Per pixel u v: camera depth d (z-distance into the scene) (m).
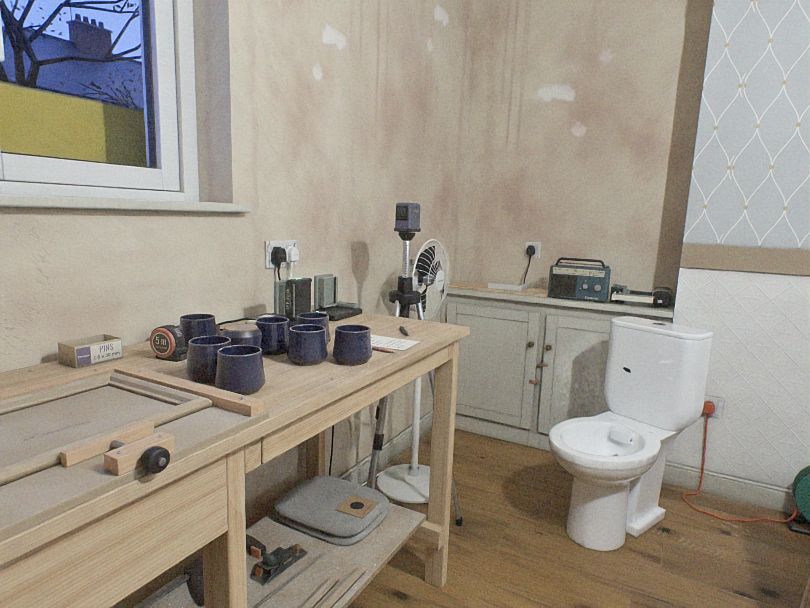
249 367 0.931
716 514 2.189
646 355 2.052
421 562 1.823
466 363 2.874
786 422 2.192
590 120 2.671
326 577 1.381
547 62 2.732
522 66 2.795
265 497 1.801
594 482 1.834
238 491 0.823
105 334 1.169
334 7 1.825
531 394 2.714
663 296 2.426
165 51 1.452
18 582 0.546
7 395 0.825
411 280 1.863
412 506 2.171
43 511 0.551
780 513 2.213
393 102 2.239
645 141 2.565
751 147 2.120
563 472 2.507
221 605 0.848
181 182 1.543
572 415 2.631
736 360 2.248
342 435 2.186
